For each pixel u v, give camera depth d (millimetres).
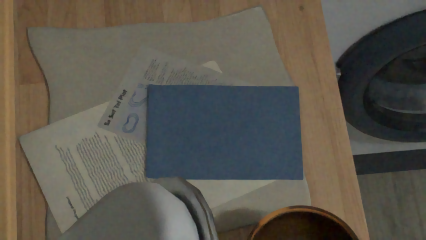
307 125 1440
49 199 1370
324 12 1856
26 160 1402
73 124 1430
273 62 1491
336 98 1464
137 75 1474
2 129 533
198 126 1432
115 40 1505
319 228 1320
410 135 2185
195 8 1539
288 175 1396
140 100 1452
